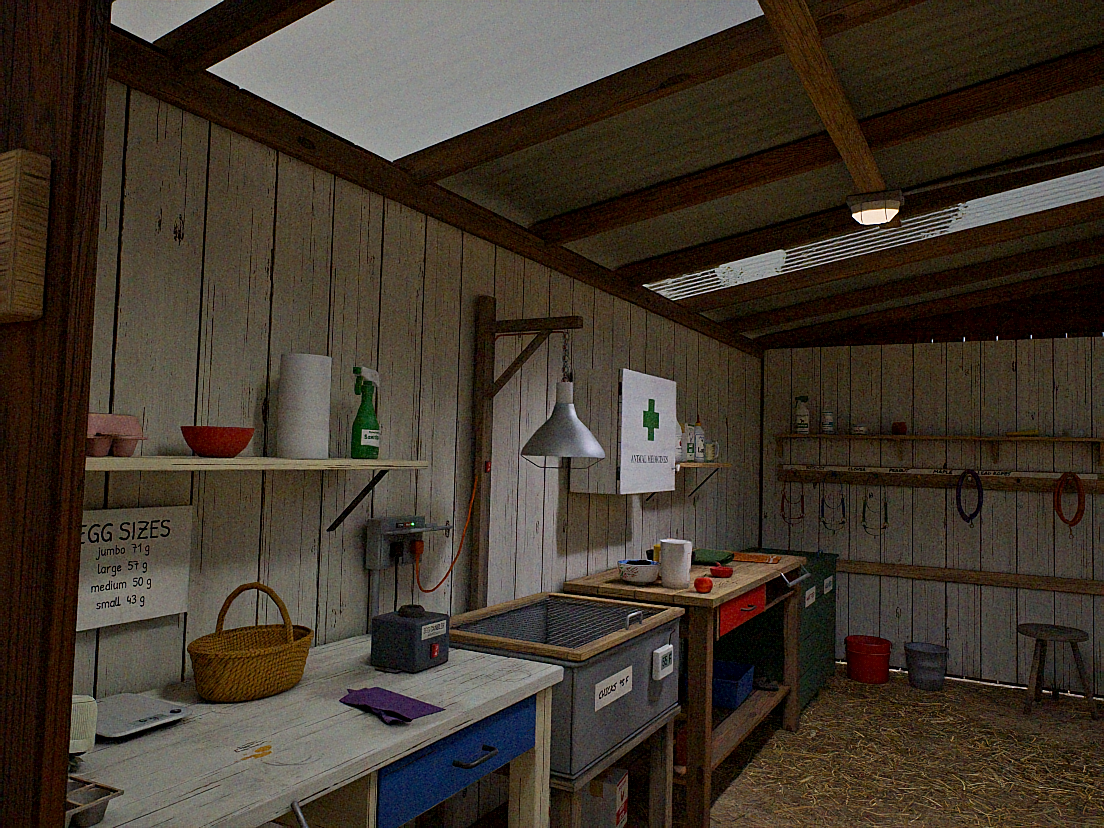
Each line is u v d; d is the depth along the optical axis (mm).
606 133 2425
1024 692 4946
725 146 2627
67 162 499
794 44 1867
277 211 1968
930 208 3160
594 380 3198
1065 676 4843
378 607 2195
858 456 5471
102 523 1555
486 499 2651
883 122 2511
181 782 1200
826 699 4689
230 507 1847
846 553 5470
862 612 5402
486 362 2653
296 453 1804
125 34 1633
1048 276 5008
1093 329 4883
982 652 5057
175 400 1725
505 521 2858
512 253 2903
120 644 1617
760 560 3960
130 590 1604
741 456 5392
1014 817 3183
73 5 506
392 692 1661
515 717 1742
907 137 2476
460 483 2624
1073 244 4256
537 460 3054
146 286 1668
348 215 2181
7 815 489
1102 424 4829
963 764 3731
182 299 1740
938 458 5238
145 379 1665
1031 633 4533
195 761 1278
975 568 5102
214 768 1252
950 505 5190
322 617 2095
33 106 521
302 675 1718
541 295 3084
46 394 495
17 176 487
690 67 1988
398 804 1407
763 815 3140
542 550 3092
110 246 1601
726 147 2629
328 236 2116
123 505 1623
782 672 4365
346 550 2171
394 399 2342
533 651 2105
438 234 2526
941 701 4711
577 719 2054
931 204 3152
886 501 5295
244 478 1881
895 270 4432
